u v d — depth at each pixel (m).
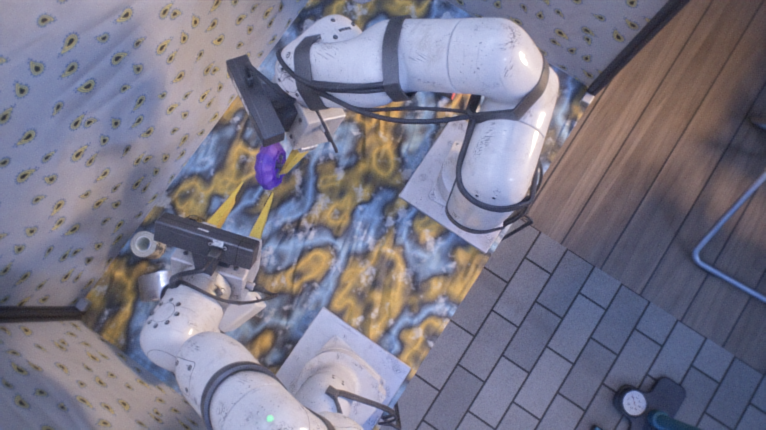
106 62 0.752
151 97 0.890
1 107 0.643
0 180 0.708
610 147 1.875
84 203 0.899
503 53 0.558
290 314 1.076
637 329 1.775
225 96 1.109
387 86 0.599
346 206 1.110
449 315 1.072
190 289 0.700
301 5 1.169
